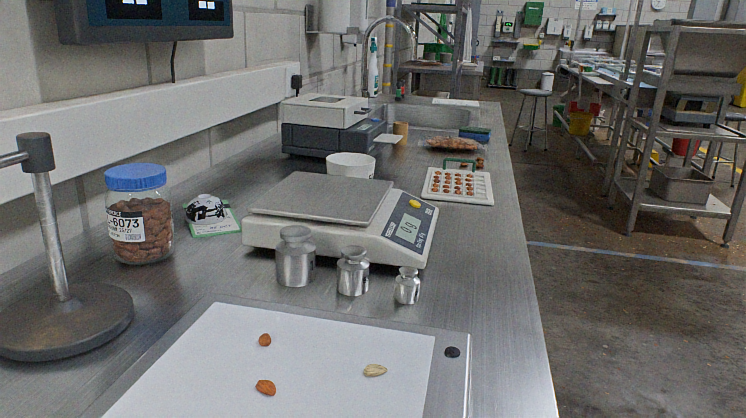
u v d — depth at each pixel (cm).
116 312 57.3
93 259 72.8
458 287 70.1
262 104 132.5
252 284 68.2
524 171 472.2
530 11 1046.4
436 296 67.5
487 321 62.4
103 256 73.8
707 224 361.7
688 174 355.4
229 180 110.2
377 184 90.0
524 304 66.7
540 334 60.3
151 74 95.0
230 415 42.9
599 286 266.0
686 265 295.4
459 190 106.1
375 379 48.0
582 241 321.8
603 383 192.8
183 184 106.2
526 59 1091.4
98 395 47.4
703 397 188.0
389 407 44.6
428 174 118.9
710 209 322.0
